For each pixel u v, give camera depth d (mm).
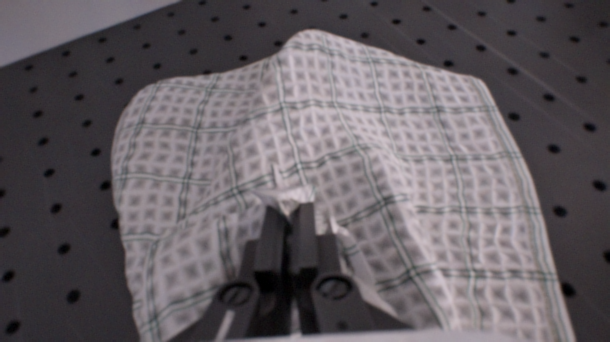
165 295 124
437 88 196
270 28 251
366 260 144
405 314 131
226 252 135
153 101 196
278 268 102
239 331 83
